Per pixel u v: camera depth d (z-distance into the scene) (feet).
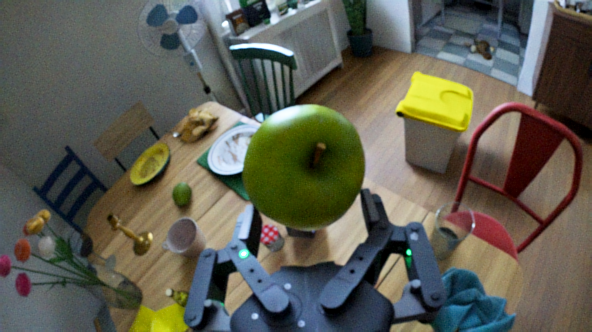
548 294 2.299
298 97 7.387
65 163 3.530
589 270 2.116
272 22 5.461
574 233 2.645
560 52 3.008
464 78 6.270
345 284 0.362
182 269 1.865
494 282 1.190
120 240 2.227
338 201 0.510
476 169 4.366
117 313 1.632
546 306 2.198
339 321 0.331
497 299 1.015
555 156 3.774
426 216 1.740
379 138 5.588
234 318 0.362
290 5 5.672
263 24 5.531
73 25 2.869
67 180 3.847
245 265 0.441
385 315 0.322
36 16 2.219
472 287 1.152
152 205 2.453
